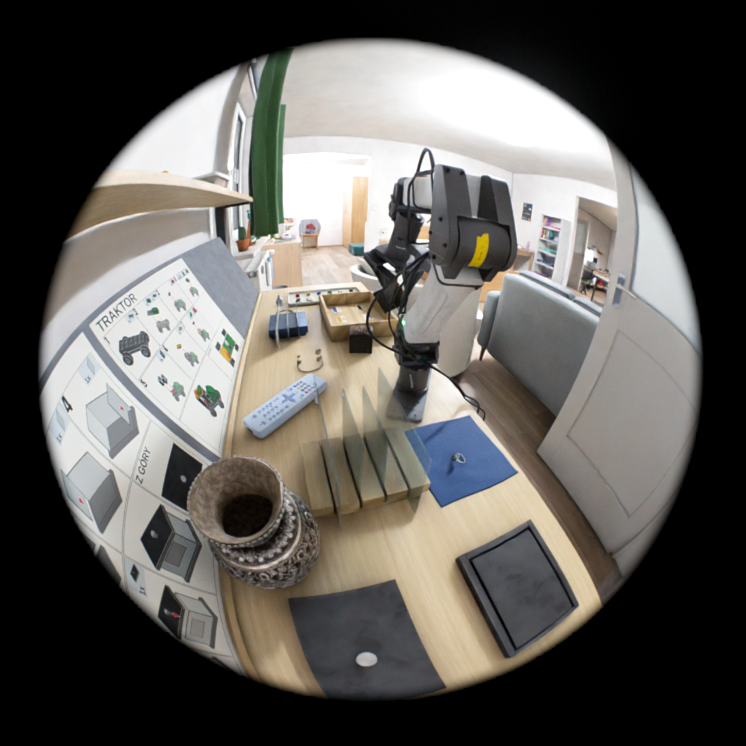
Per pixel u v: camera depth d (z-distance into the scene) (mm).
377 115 2296
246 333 740
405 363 507
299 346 711
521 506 329
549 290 1357
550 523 294
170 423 301
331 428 468
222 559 180
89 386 172
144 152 228
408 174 3959
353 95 1644
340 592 225
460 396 554
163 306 392
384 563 272
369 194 4060
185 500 252
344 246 7277
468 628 182
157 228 441
